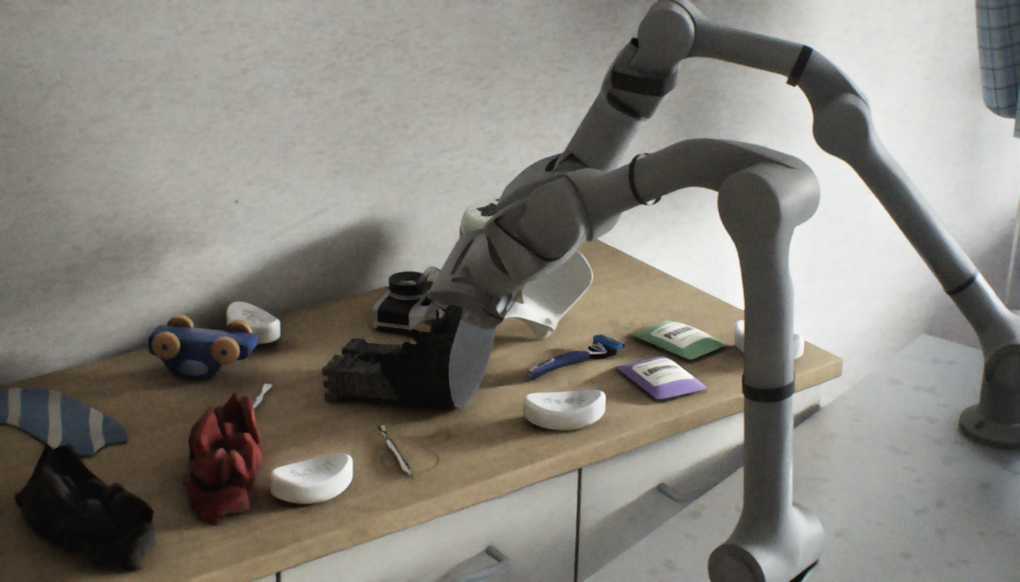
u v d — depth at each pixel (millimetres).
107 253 2138
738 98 2698
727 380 2141
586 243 2547
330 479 1849
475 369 2094
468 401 2072
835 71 2036
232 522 1812
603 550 2077
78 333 2149
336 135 2282
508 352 2204
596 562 2077
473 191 2447
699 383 2114
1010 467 2059
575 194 1673
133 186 2130
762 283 1559
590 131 2102
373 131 2315
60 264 2104
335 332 2249
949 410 2194
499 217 1731
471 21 2352
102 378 2113
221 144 2185
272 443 1972
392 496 1869
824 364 2189
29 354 2118
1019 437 2100
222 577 1731
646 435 2032
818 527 1688
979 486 2016
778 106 2757
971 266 2076
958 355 2344
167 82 2112
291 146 2247
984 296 2076
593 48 2494
